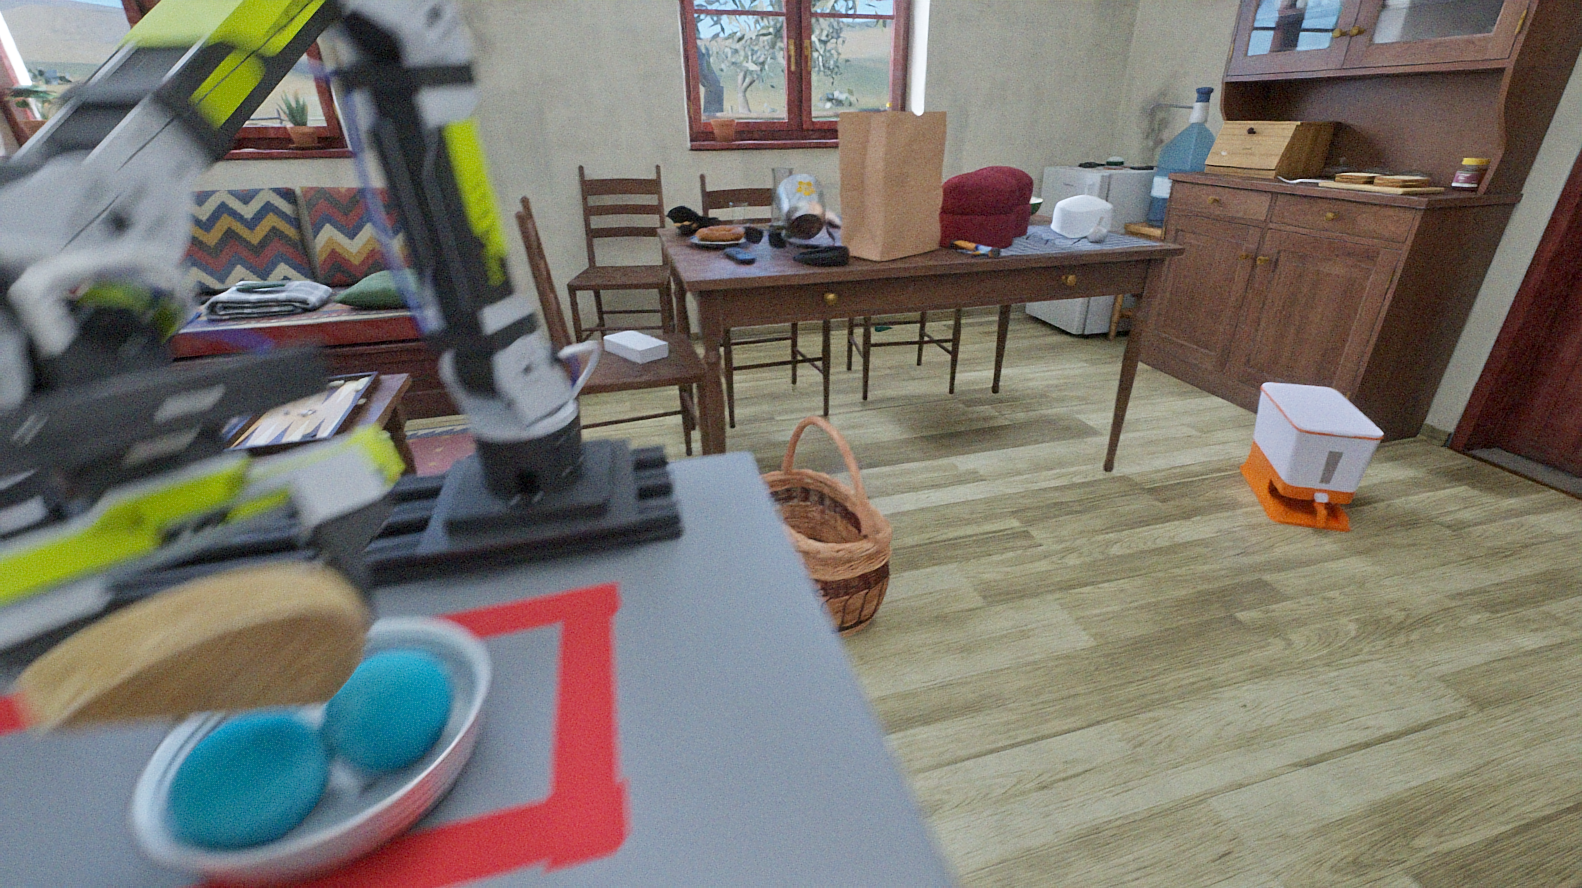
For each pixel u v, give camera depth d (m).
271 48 0.369
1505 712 1.383
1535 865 1.103
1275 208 2.548
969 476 2.295
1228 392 2.858
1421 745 1.313
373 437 0.399
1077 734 1.341
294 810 0.369
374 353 2.605
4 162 0.310
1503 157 2.088
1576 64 2.021
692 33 3.227
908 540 1.953
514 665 0.510
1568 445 2.266
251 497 0.344
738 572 0.612
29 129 2.576
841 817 0.399
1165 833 1.156
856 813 0.401
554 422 0.621
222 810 0.347
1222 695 1.428
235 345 2.468
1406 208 2.132
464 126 0.497
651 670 0.505
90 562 0.304
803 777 0.423
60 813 0.404
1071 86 3.649
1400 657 1.524
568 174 3.159
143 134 0.326
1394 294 2.203
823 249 1.845
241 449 1.450
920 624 1.632
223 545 0.604
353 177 2.934
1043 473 2.310
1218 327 2.865
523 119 3.020
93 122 0.331
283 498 0.360
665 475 0.719
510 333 0.573
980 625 1.628
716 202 2.671
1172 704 1.407
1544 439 2.324
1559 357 2.260
